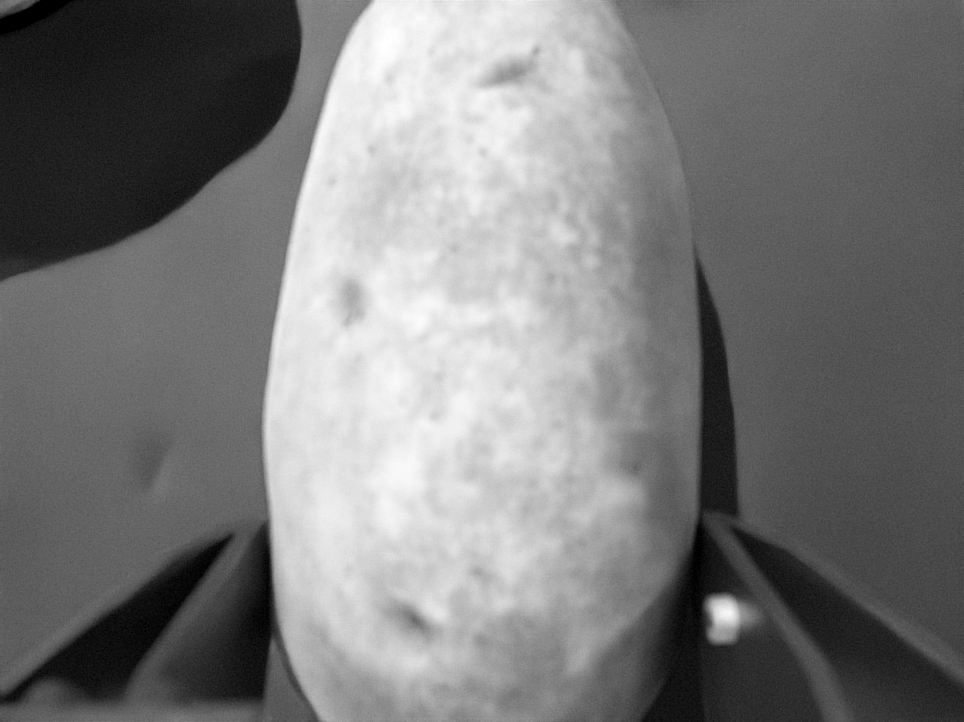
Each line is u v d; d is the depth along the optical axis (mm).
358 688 95
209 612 93
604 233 99
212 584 97
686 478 105
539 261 95
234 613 102
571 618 91
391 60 108
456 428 91
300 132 169
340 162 108
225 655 98
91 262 167
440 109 102
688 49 159
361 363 96
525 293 94
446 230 96
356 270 100
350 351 98
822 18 153
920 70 148
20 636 154
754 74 156
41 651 93
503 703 91
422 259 96
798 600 105
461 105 101
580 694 94
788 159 154
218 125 169
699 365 113
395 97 105
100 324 166
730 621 99
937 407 143
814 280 152
